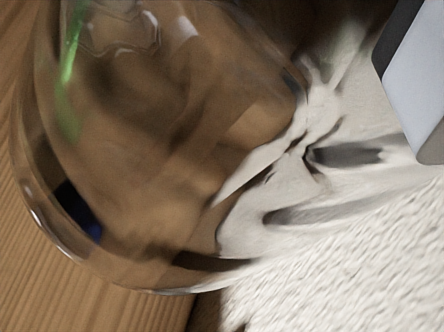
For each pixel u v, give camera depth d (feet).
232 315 1.487
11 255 1.482
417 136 0.202
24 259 1.491
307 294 1.303
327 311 1.223
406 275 1.106
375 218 1.263
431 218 1.135
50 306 1.468
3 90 1.670
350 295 1.195
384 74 0.208
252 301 1.452
